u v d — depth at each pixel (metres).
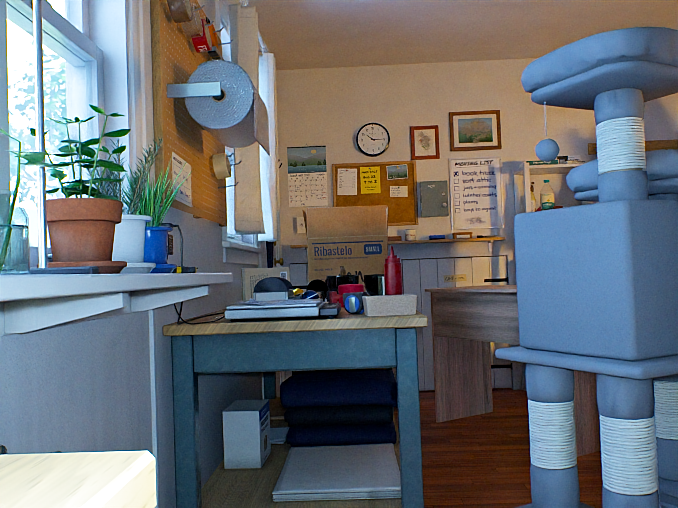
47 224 1.012
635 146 1.344
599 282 1.222
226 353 1.829
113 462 0.247
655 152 1.411
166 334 1.796
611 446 1.198
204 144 2.316
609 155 1.361
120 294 0.998
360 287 2.370
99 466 0.242
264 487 2.024
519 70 4.573
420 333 4.547
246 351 1.827
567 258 1.291
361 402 2.442
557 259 1.314
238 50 2.740
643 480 1.171
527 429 3.401
